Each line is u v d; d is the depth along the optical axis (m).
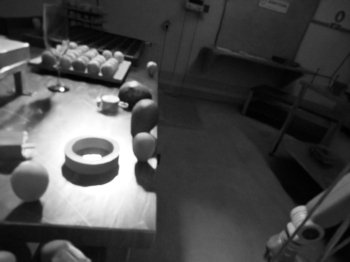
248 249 1.326
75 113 0.539
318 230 0.560
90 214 0.302
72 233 0.287
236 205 1.636
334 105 4.082
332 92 1.775
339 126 2.352
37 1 1.529
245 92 3.782
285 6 3.156
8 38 1.005
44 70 0.752
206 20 3.182
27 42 0.984
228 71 3.581
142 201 0.343
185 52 3.373
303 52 3.543
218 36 3.257
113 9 3.007
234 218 1.519
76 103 0.588
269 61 3.075
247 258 1.271
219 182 1.831
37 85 0.632
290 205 1.779
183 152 2.111
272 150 2.434
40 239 0.287
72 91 0.651
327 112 2.969
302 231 0.571
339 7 3.263
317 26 3.366
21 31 1.198
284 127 2.294
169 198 1.544
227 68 3.555
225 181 1.862
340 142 3.380
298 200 1.862
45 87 0.632
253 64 3.563
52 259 0.151
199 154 2.145
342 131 3.915
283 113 3.471
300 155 2.123
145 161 0.434
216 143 2.427
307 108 2.909
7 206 0.285
